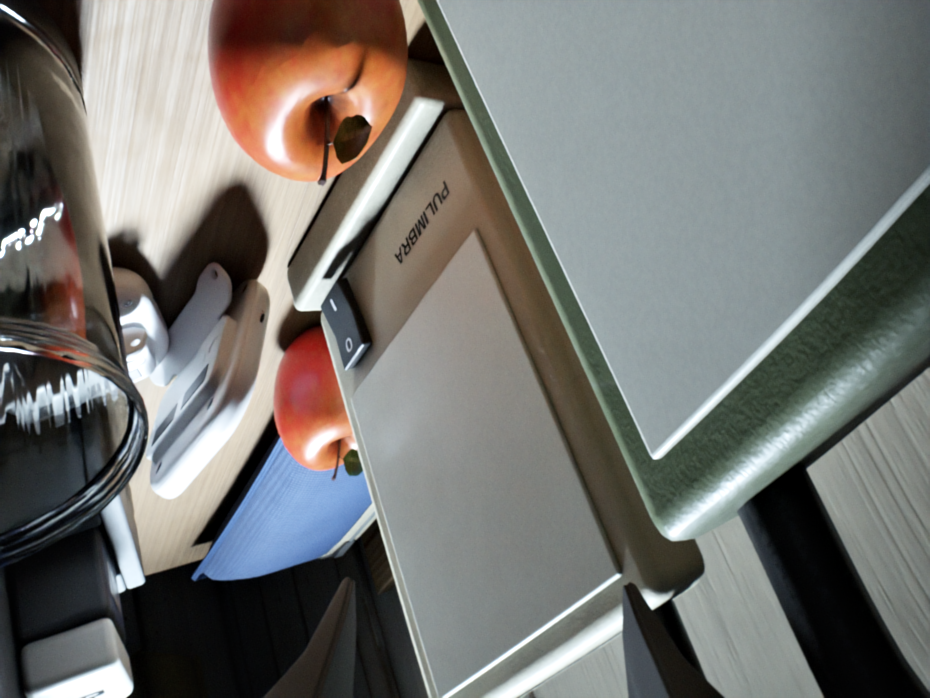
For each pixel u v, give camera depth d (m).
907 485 0.288
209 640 1.046
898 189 0.079
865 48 0.081
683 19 0.104
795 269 0.091
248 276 0.353
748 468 0.103
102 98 0.249
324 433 0.375
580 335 0.131
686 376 0.109
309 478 0.465
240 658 1.018
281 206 0.326
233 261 0.340
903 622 0.290
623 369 0.120
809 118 0.088
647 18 0.110
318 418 0.373
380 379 0.312
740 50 0.096
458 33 0.156
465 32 0.153
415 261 0.298
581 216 0.126
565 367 0.238
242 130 0.211
